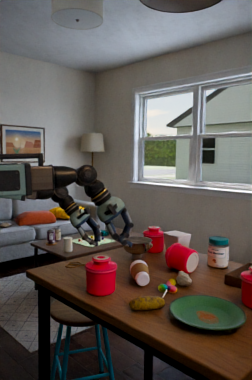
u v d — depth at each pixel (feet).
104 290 3.324
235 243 11.305
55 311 5.122
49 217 12.049
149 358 5.536
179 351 2.423
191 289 3.567
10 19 9.980
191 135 12.676
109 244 9.431
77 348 6.752
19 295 9.235
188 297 3.203
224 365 2.259
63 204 4.432
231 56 11.105
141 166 14.629
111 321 2.952
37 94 14.227
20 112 13.758
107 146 15.834
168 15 9.523
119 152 15.252
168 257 4.094
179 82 12.628
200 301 3.169
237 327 2.774
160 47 12.276
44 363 4.123
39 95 14.294
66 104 15.258
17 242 11.022
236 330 2.725
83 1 7.616
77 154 15.877
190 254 3.974
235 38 10.976
